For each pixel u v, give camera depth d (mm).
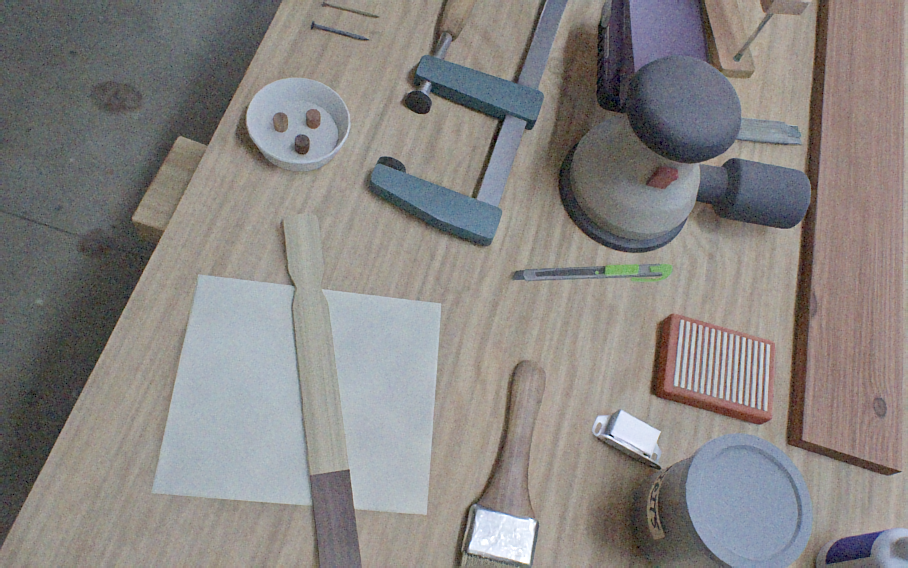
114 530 528
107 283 1385
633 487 609
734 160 688
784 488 516
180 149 672
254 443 567
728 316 688
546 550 577
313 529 552
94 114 1514
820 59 827
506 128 706
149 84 1563
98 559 519
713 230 722
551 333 649
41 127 1482
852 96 799
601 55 729
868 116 792
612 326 662
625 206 653
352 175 673
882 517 638
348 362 604
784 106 801
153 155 1502
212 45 1629
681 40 671
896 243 732
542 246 681
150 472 547
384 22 747
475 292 651
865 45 833
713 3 822
